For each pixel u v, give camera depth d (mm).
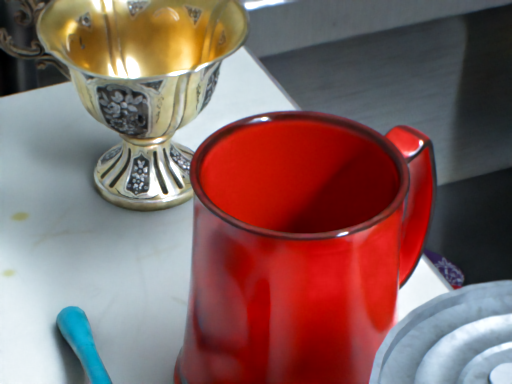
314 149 543
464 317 442
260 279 498
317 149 543
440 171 1832
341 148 538
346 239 485
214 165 528
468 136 1811
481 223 1731
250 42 844
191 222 666
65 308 608
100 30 665
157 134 646
